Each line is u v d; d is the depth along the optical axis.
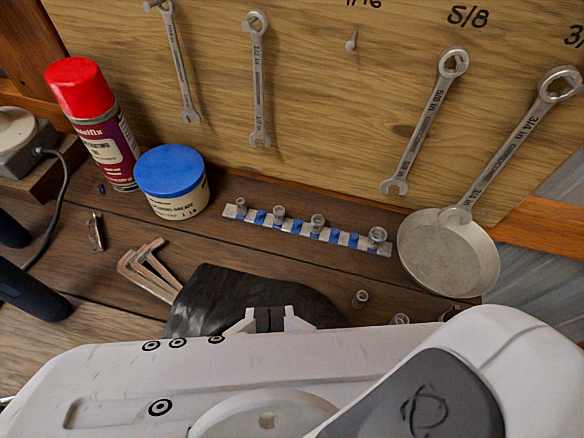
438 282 0.468
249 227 0.518
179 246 0.492
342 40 0.337
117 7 0.369
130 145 0.485
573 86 0.280
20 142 0.476
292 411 0.098
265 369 0.133
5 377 0.384
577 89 0.274
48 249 0.477
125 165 0.496
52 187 0.525
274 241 0.507
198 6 0.345
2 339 0.406
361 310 0.454
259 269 0.479
